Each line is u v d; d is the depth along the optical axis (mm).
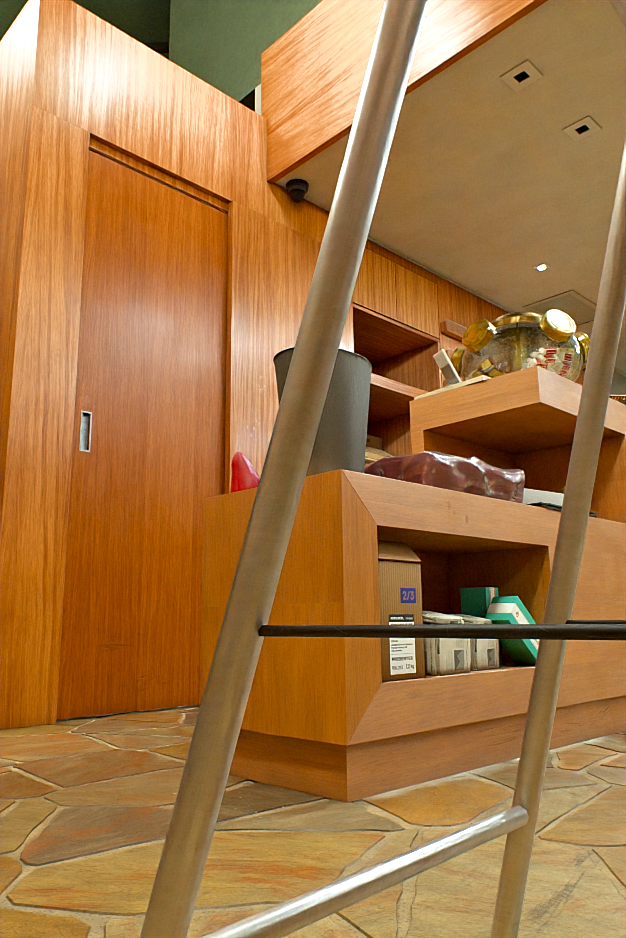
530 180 3503
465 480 1695
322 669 1352
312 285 359
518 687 1692
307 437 350
